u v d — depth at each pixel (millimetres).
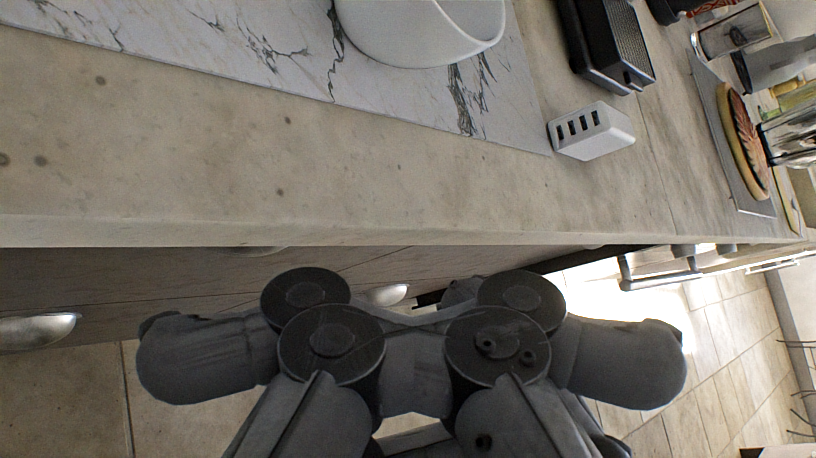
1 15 191
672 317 3536
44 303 529
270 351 103
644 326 105
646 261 1369
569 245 948
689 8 948
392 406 100
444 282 1118
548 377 99
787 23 1777
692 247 1064
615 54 562
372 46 311
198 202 230
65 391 1011
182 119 235
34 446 954
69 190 195
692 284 4032
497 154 426
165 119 229
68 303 553
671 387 101
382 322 102
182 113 236
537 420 87
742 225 1048
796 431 5281
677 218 738
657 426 2904
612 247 1047
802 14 1735
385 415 102
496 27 328
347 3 301
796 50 1584
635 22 650
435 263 820
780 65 1584
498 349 98
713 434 3514
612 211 571
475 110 415
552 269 1116
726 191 1022
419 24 285
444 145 376
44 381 991
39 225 193
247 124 260
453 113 391
